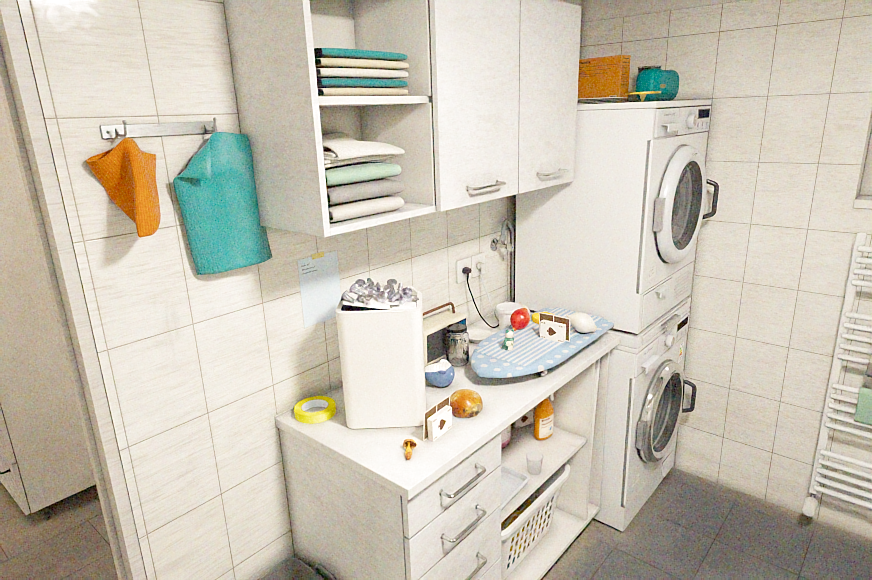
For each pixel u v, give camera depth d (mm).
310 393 1765
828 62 2076
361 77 1388
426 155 1577
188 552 1536
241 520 1649
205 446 1521
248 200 1450
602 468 2376
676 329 2498
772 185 2282
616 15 2518
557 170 2042
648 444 2346
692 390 2591
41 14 1101
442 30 1477
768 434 2525
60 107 1148
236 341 1538
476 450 1568
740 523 2472
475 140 1657
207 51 1350
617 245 2126
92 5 1161
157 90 1281
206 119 1375
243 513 1650
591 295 2247
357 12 1615
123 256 1285
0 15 1063
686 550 2333
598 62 2407
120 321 1303
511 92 1752
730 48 2263
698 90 2373
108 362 1299
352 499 1522
